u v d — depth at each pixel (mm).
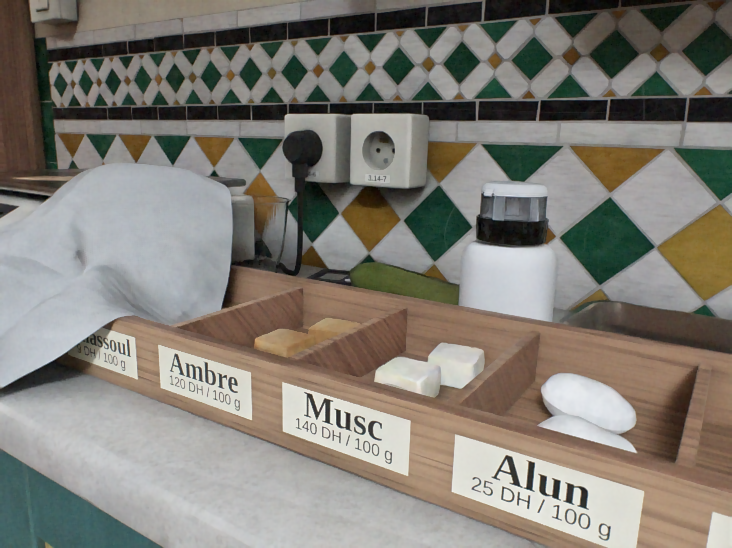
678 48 471
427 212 622
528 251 378
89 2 876
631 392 336
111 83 879
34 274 418
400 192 635
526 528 230
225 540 238
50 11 874
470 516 243
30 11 903
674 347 322
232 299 497
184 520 251
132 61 843
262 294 478
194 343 317
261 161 740
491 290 381
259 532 234
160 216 448
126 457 285
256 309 411
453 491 245
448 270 620
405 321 405
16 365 347
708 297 489
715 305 487
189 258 455
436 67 587
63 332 355
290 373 283
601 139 514
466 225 600
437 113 596
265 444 299
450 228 610
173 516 255
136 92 850
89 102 918
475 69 566
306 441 286
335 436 275
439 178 607
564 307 557
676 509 199
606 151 514
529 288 377
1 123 1077
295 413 286
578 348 348
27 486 356
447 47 578
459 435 239
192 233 456
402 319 401
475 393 275
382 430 259
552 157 541
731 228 472
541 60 530
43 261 418
